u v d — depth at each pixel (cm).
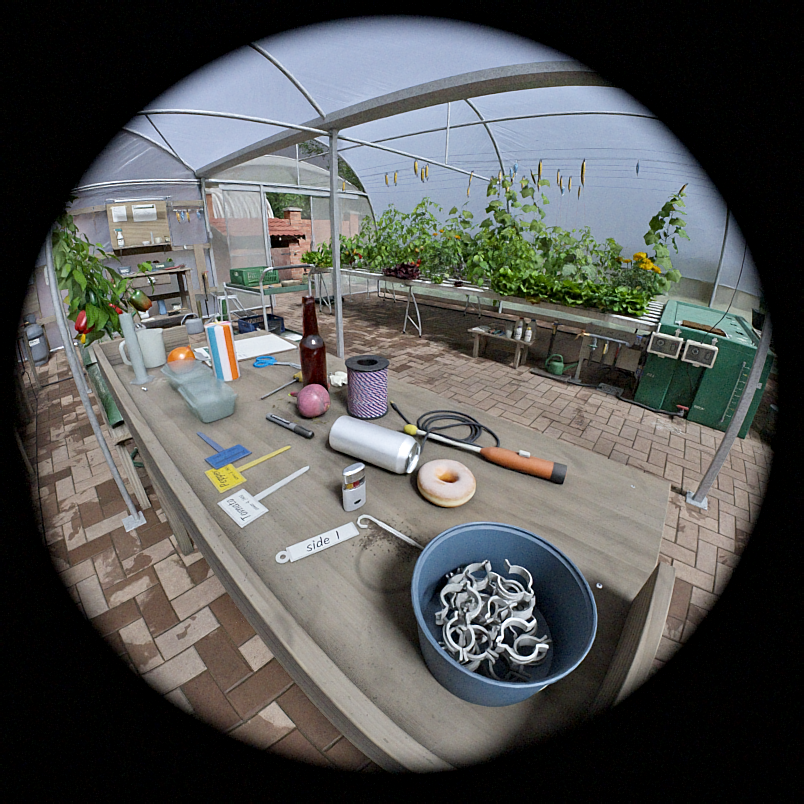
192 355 90.5
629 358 272.1
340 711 20.2
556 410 256.0
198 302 449.2
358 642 31.4
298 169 525.9
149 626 100.2
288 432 66.3
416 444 55.7
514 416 245.6
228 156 347.7
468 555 36.6
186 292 460.3
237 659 95.1
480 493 51.8
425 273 405.8
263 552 40.8
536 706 25.5
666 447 209.8
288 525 45.0
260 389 84.0
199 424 67.9
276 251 769.7
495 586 34.7
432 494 48.0
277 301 635.5
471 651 28.2
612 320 268.7
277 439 63.9
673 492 169.2
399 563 40.2
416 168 343.6
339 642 31.3
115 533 135.3
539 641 27.7
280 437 64.6
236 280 326.7
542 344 418.1
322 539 42.8
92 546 126.7
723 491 167.5
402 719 25.0
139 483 145.1
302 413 69.1
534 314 545.6
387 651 30.6
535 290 291.6
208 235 452.0
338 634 32.0
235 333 354.3
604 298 261.6
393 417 72.8
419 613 26.8
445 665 24.4
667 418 247.0
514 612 30.4
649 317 285.5
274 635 25.1
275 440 63.6
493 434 66.7
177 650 94.5
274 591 36.0
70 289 115.9
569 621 29.0
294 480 53.5
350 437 55.9
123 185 354.7
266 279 359.5
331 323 485.5
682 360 228.0
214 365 86.2
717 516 150.1
